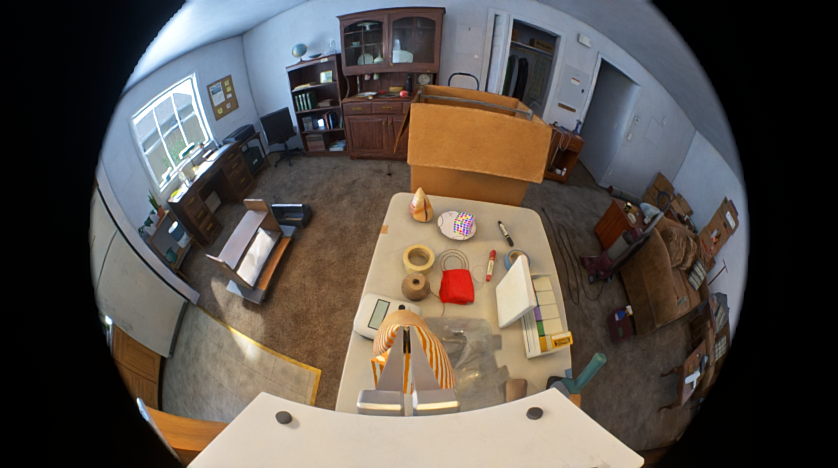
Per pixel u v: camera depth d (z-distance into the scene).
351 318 1.303
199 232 1.418
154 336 0.481
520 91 2.081
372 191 2.172
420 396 0.064
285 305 1.310
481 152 0.780
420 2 1.228
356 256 1.640
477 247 0.801
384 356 0.164
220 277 1.370
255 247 1.432
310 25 1.374
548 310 0.563
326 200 2.069
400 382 0.080
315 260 1.588
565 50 1.309
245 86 1.840
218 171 1.640
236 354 0.969
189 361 0.740
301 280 1.459
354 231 1.801
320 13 1.253
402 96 1.906
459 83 2.034
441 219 0.857
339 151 2.637
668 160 1.621
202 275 1.342
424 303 0.650
